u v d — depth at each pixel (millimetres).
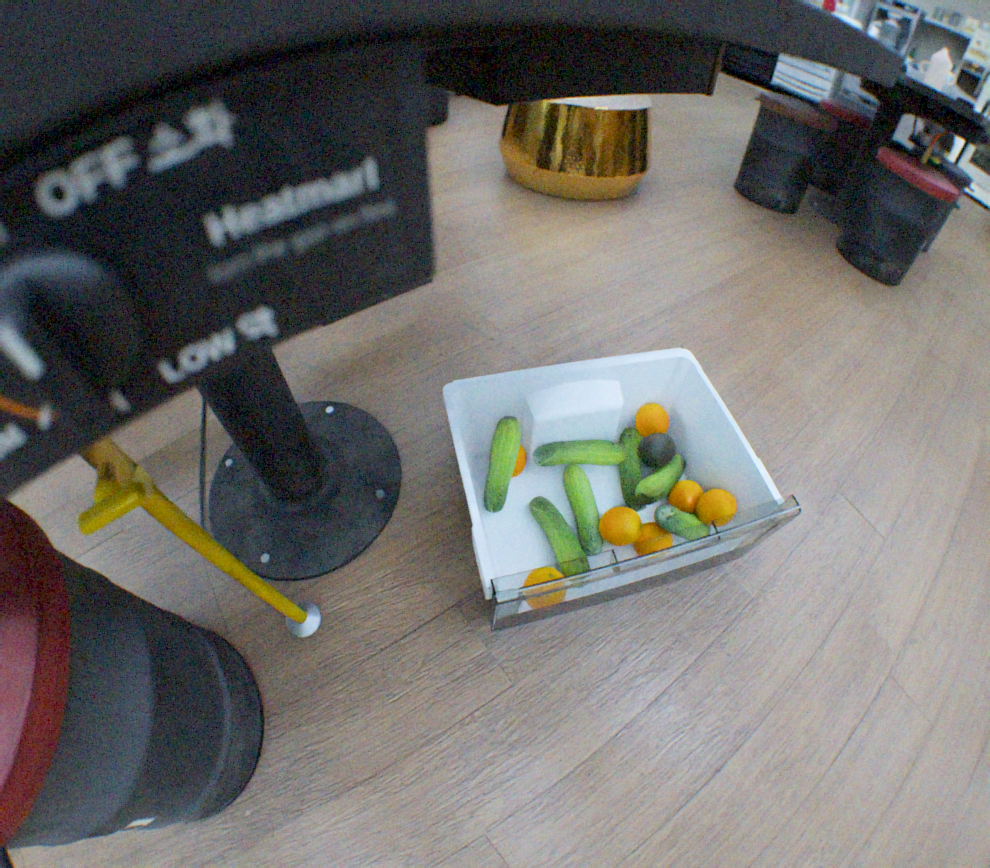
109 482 245
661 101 2603
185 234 93
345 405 886
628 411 838
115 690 286
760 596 676
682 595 682
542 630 651
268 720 550
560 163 1345
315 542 709
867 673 580
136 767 285
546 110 1250
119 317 88
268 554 693
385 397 912
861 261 1331
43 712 194
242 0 59
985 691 519
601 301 1117
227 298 113
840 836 428
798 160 1375
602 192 1433
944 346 1133
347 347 999
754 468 637
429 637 641
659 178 1656
